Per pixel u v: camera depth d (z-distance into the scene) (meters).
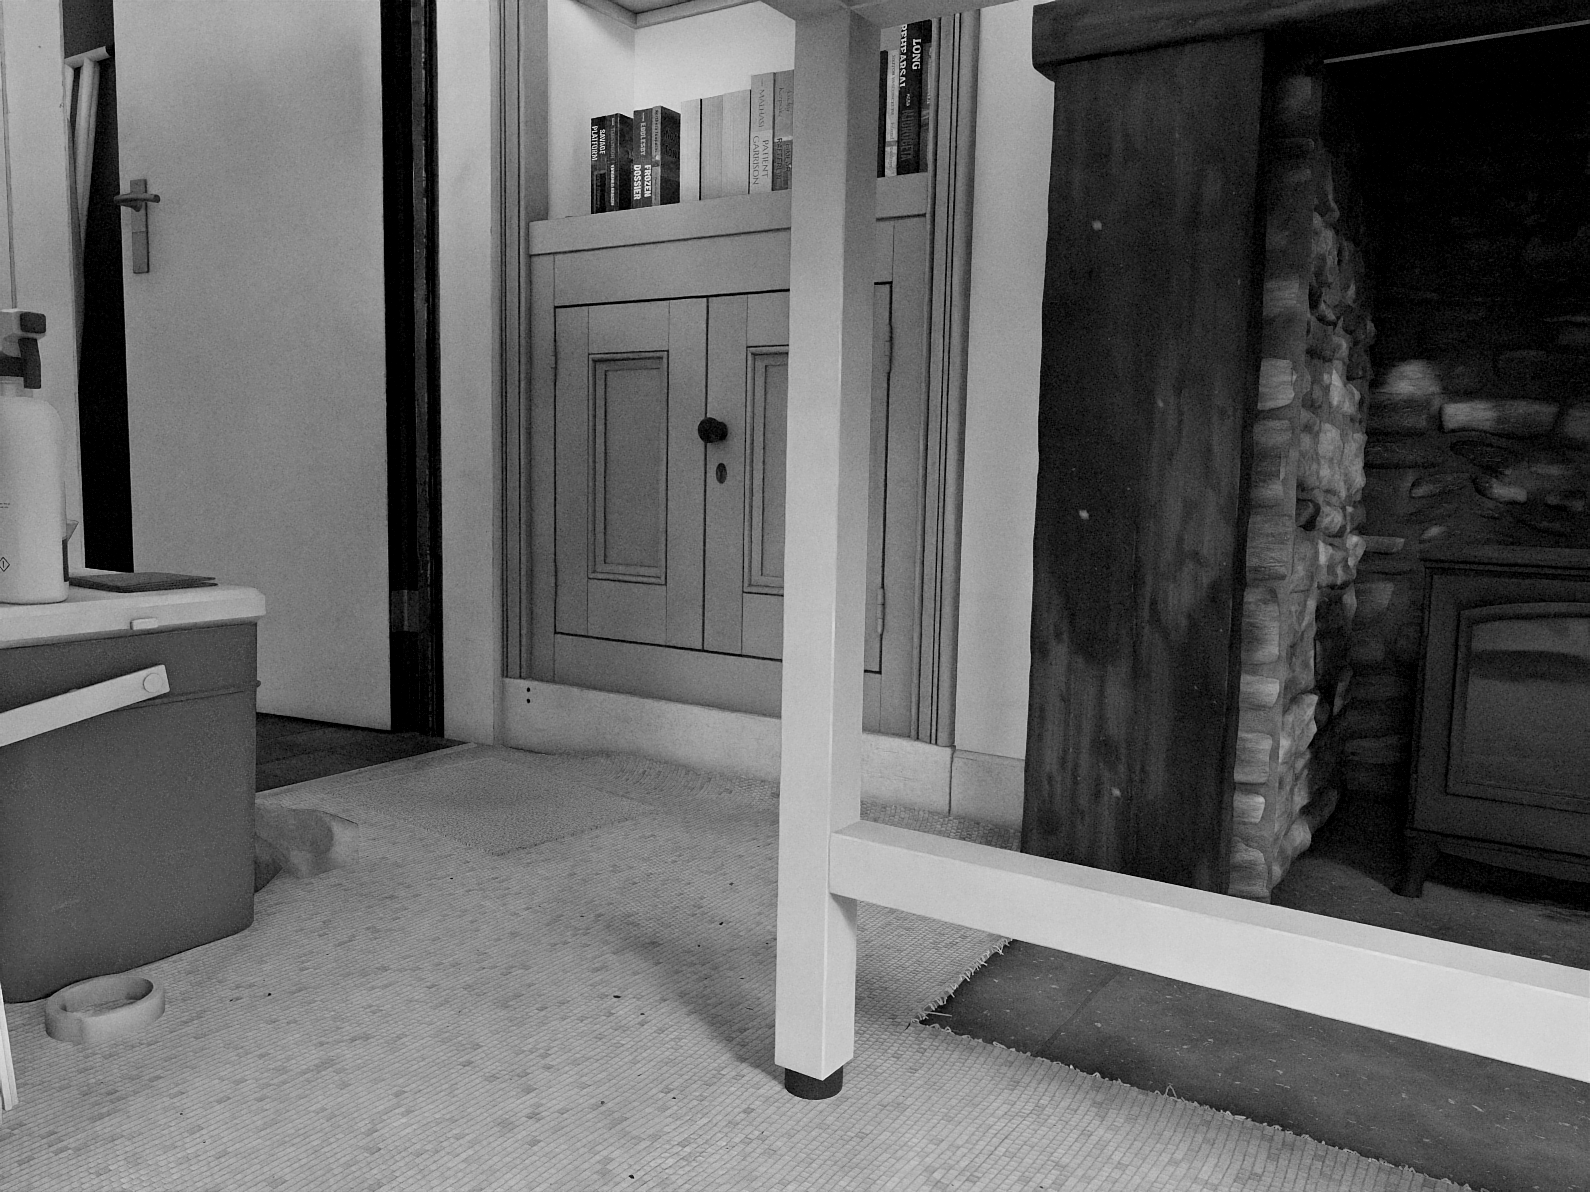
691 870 1.513
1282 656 1.396
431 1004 1.124
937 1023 1.108
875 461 1.731
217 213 2.294
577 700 2.053
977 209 1.615
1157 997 1.173
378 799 1.789
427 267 2.129
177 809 1.207
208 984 1.157
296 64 2.181
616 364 1.985
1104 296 1.403
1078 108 1.404
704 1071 1.011
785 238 1.784
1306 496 1.493
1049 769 1.484
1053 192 1.428
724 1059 1.032
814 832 0.944
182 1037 1.050
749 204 1.808
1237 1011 1.146
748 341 1.834
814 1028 0.958
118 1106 0.937
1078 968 1.238
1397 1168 0.877
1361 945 0.733
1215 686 1.369
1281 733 1.421
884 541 1.740
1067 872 0.856
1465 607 1.400
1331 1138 0.928
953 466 1.637
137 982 1.119
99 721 1.134
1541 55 1.506
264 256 2.254
